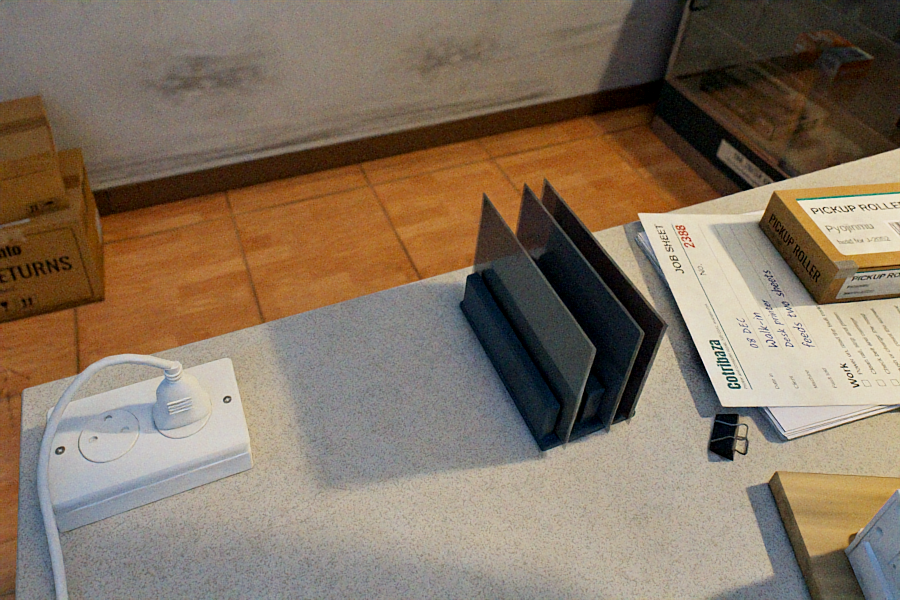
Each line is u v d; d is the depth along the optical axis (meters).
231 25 1.782
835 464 0.515
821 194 0.674
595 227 2.021
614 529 0.470
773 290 0.635
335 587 0.433
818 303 0.623
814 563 0.445
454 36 2.067
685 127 2.257
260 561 0.442
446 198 2.085
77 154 1.729
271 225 1.955
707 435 0.528
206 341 0.570
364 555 0.448
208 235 1.911
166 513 0.462
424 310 0.607
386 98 2.099
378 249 1.905
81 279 1.655
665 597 0.439
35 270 1.597
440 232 1.970
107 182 1.898
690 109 2.221
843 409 0.542
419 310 0.607
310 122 2.042
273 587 0.431
